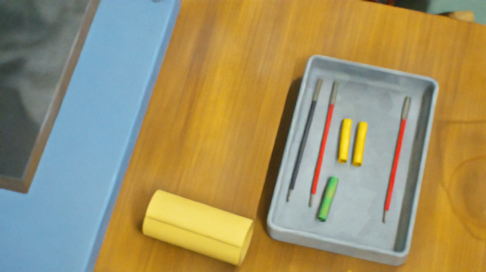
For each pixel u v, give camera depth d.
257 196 0.824
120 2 0.882
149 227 0.785
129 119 0.828
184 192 0.826
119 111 0.832
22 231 0.782
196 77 0.877
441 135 0.850
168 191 0.826
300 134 0.846
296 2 0.913
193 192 0.826
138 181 0.831
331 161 0.834
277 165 0.837
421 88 0.862
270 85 0.873
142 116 0.849
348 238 0.803
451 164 0.837
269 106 0.863
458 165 0.837
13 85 0.690
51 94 0.687
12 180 0.659
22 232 0.782
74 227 0.784
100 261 0.798
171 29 0.889
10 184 0.664
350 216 0.811
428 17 0.905
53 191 0.798
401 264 0.792
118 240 0.807
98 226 0.785
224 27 0.901
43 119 0.678
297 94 0.869
